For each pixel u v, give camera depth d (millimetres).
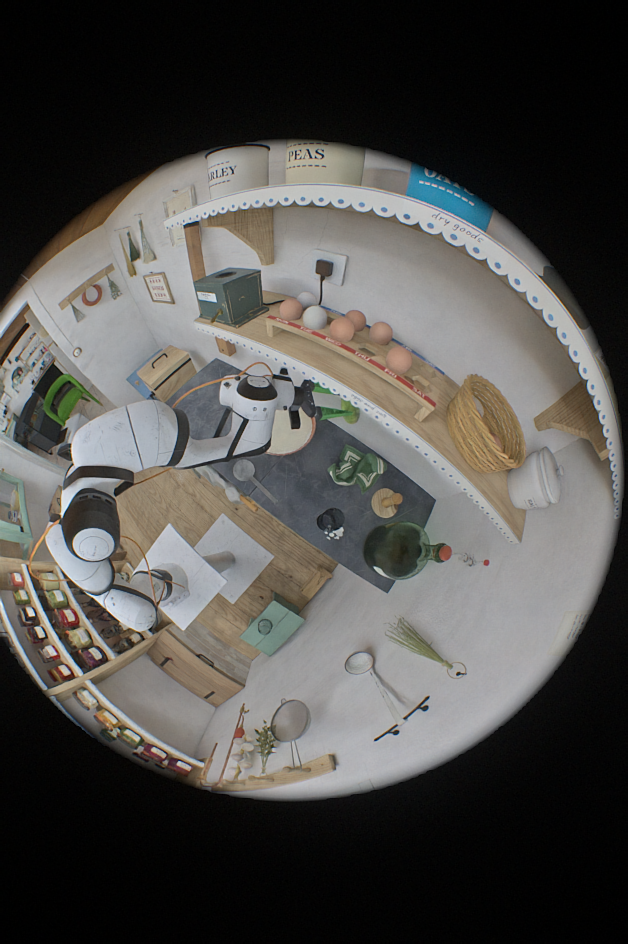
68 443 1214
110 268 434
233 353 806
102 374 1020
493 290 111
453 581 373
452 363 310
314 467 769
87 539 160
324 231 205
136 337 1087
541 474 161
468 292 157
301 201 68
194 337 906
